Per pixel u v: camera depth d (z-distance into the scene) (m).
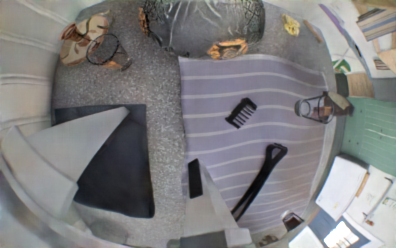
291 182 0.209
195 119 0.190
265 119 0.191
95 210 0.219
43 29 0.075
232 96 0.187
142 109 0.176
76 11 0.142
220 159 0.199
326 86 0.182
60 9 0.075
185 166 0.200
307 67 0.179
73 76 0.180
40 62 0.127
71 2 0.090
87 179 0.186
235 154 0.198
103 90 0.185
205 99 0.187
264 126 0.193
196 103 0.187
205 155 0.198
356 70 0.652
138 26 0.171
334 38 0.485
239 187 0.207
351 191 0.526
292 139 0.196
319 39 0.160
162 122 0.192
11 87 0.057
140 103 0.188
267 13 0.165
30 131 0.134
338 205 0.668
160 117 0.191
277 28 0.170
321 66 0.178
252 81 0.183
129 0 0.159
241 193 0.209
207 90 0.185
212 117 0.190
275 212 0.220
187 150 0.196
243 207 0.214
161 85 0.185
